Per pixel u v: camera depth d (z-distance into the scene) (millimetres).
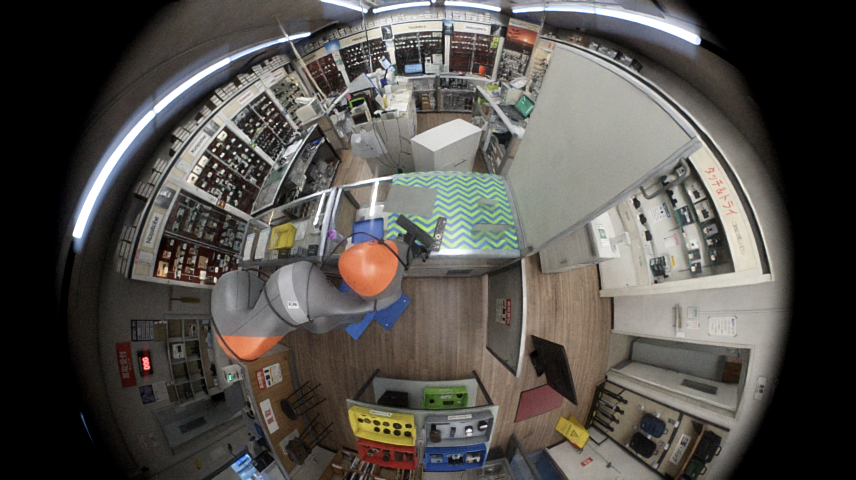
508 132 1295
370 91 944
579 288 1522
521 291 864
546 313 1516
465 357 1506
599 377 1146
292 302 217
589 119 153
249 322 167
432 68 1466
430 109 2318
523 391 1328
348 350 1589
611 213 1143
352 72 1910
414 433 682
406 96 1246
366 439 716
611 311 1359
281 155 1271
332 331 1644
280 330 212
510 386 1370
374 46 1287
